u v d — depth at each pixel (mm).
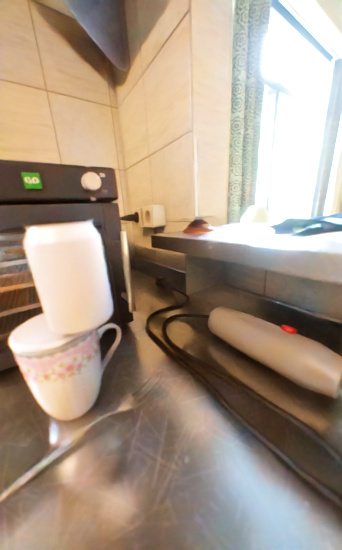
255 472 168
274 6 1130
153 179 602
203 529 139
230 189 1206
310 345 233
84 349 201
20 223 259
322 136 1694
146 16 471
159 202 603
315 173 1797
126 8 528
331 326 279
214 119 462
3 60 511
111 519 147
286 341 247
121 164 736
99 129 670
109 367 298
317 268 178
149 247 722
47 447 197
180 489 160
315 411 214
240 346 291
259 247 221
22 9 511
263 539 133
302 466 169
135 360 309
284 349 243
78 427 214
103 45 540
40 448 197
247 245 233
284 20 1207
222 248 266
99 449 192
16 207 253
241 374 269
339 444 183
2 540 141
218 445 189
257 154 1227
